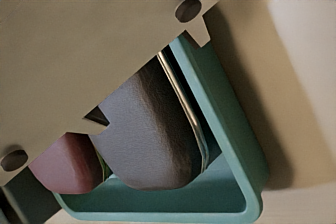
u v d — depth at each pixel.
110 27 0.105
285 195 0.281
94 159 0.316
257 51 0.247
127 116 0.253
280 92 0.250
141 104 0.243
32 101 0.109
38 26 0.091
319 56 0.228
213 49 0.259
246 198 0.254
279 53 0.240
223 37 0.255
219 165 0.296
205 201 0.291
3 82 0.098
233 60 0.258
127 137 0.261
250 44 0.247
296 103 0.247
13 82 0.100
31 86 0.104
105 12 0.100
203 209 0.285
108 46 0.110
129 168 0.274
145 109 0.243
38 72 0.102
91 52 0.108
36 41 0.094
